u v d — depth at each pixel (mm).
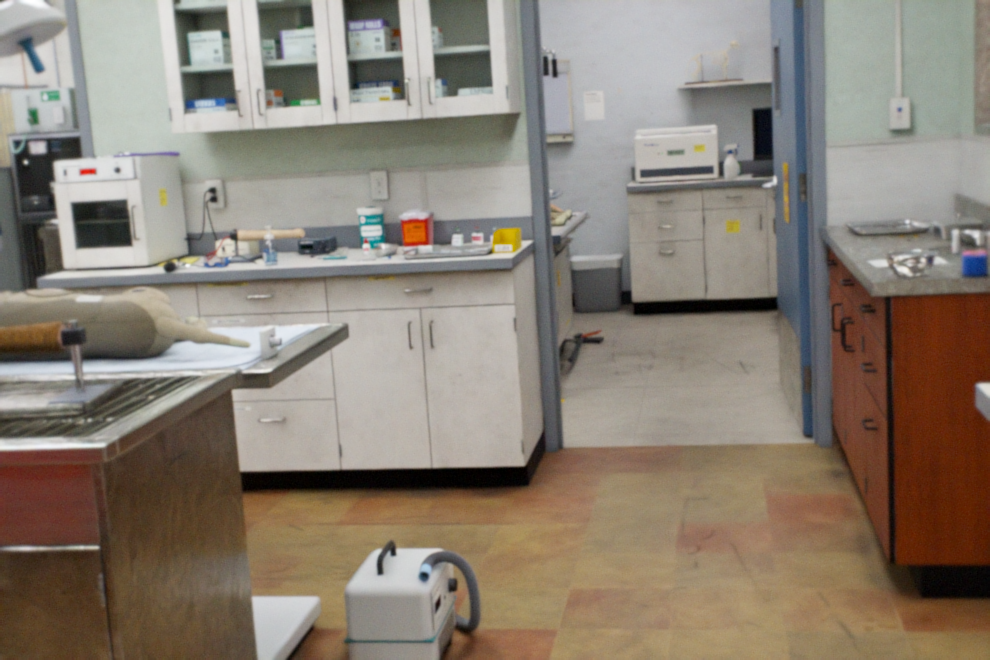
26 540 2188
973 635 3324
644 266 8696
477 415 4808
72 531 2172
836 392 4957
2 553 2199
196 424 2533
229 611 2669
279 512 4772
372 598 3190
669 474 4939
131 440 2209
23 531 2186
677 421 5764
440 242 5291
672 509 4507
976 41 4561
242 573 2747
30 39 3196
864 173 4995
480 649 3422
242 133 5370
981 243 4038
